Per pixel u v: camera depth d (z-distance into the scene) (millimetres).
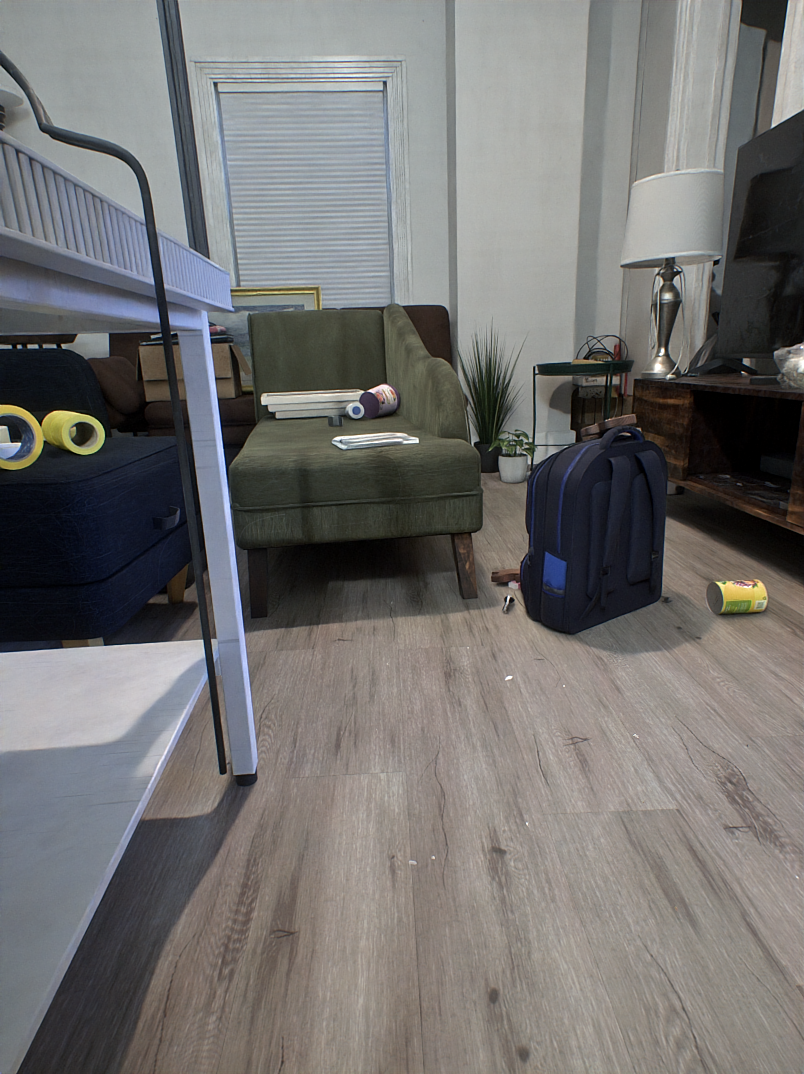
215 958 720
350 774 1014
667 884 793
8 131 3341
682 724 1114
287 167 3468
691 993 665
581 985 675
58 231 346
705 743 1061
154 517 1363
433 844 866
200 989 687
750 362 2496
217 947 733
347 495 1577
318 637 1505
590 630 1487
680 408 2142
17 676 874
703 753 1036
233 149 3432
